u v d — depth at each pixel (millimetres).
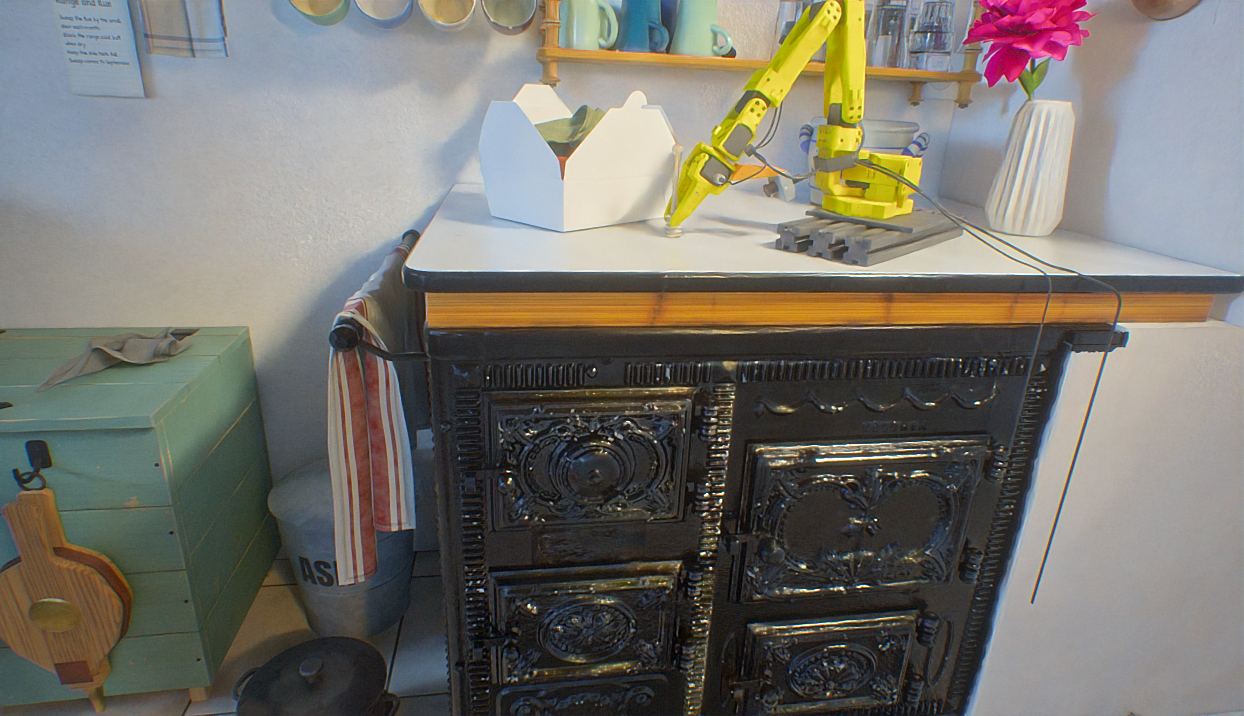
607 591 781
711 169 806
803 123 1292
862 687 907
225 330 1216
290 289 1252
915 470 797
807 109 1284
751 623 853
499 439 696
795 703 898
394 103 1172
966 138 1293
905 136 1089
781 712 891
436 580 1396
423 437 1393
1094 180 1006
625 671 825
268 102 1142
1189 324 804
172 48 981
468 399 698
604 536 781
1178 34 878
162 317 1234
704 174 808
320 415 1343
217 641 1100
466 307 671
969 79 1118
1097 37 998
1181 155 874
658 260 725
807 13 812
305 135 1168
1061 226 1069
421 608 1319
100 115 1110
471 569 763
